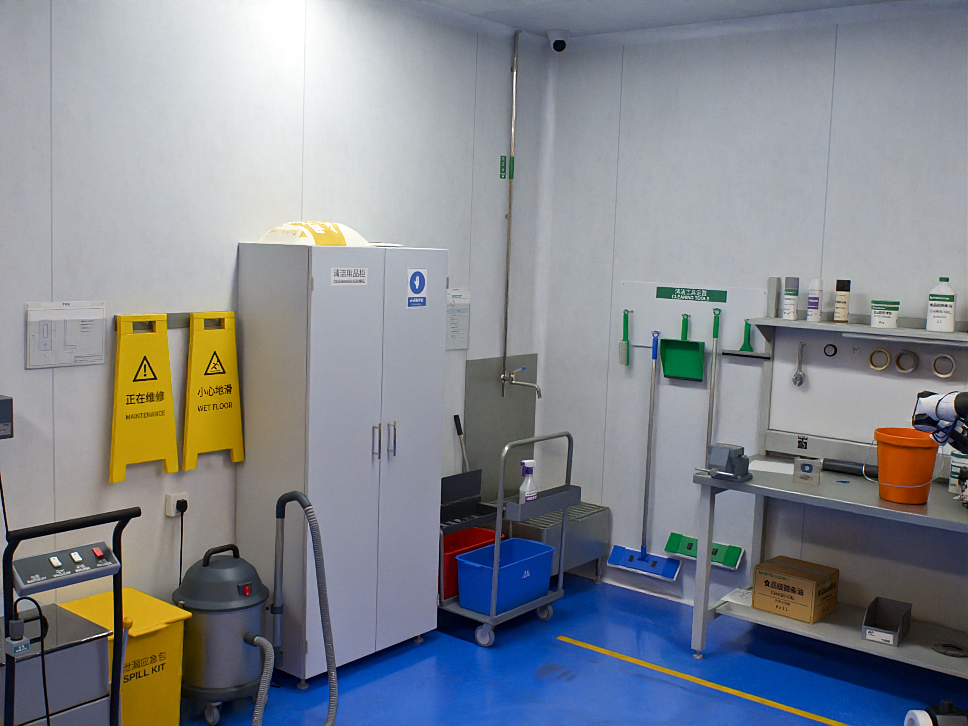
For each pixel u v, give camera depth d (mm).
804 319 4946
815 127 4864
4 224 3495
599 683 4388
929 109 4537
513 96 5536
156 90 3897
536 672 4481
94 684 3158
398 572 4544
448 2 4908
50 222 3622
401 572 4559
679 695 4293
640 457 5577
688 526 5420
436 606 4769
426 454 4614
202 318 4102
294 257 4047
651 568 5494
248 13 4187
